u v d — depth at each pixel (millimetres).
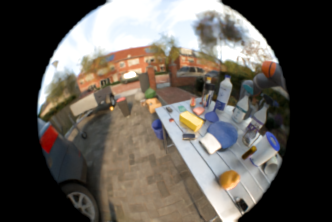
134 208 333
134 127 1454
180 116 410
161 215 287
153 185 596
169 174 705
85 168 434
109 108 2451
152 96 2529
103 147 1016
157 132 1038
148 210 334
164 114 502
